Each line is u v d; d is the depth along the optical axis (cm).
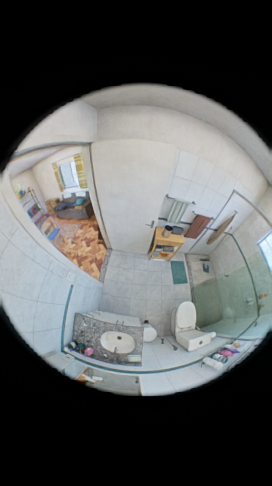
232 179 67.6
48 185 203.9
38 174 146.6
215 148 46.8
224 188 82.6
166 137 52.6
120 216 128.4
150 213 121.2
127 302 143.0
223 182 76.5
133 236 164.2
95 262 185.5
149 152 60.2
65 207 230.4
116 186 91.4
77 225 251.1
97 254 199.0
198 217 123.6
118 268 185.2
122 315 114.8
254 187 57.4
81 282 82.1
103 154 60.1
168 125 40.6
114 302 139.4
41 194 223.6
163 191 93.7
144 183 87.9
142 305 142.3
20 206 14.8
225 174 66.9
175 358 37.4
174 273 189.7
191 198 108.3
